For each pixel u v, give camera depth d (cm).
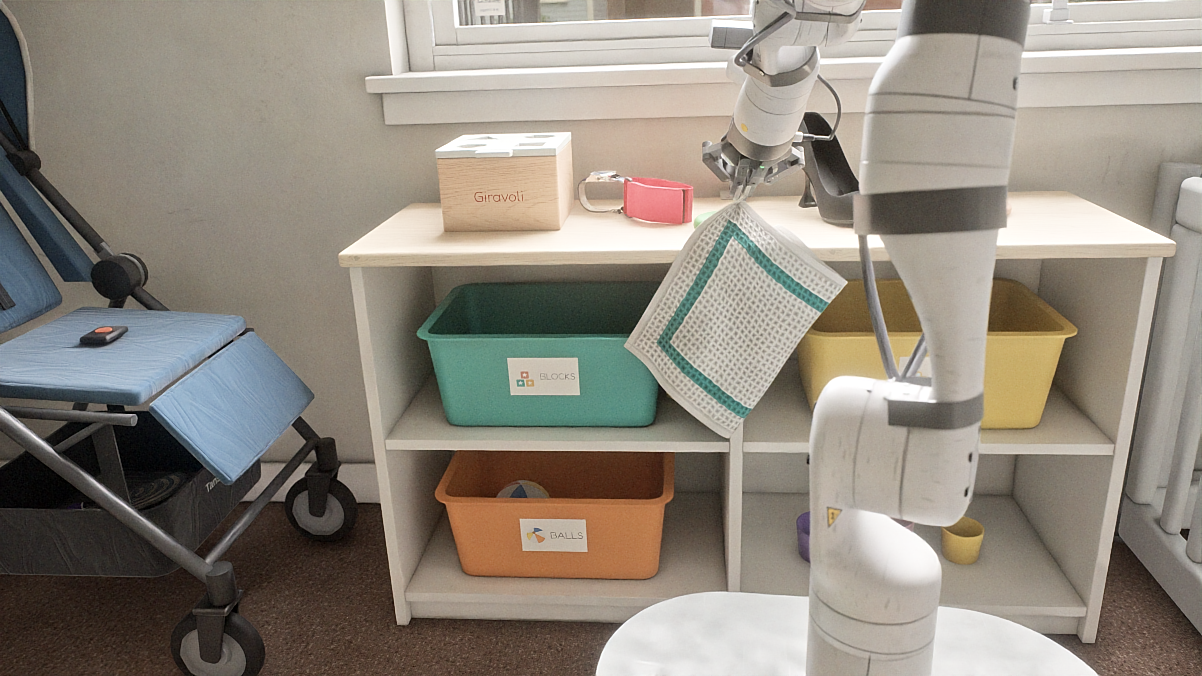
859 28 149.4
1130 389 116.7
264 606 145.5
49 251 146.7
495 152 121.9
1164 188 136.1
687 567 141.2
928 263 55.8
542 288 148.1
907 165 55.2
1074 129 142.1
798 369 148.5
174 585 151.9
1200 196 127.7
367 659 132.4
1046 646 86.0
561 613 138.6
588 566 137.8
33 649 137.3
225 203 158.4
